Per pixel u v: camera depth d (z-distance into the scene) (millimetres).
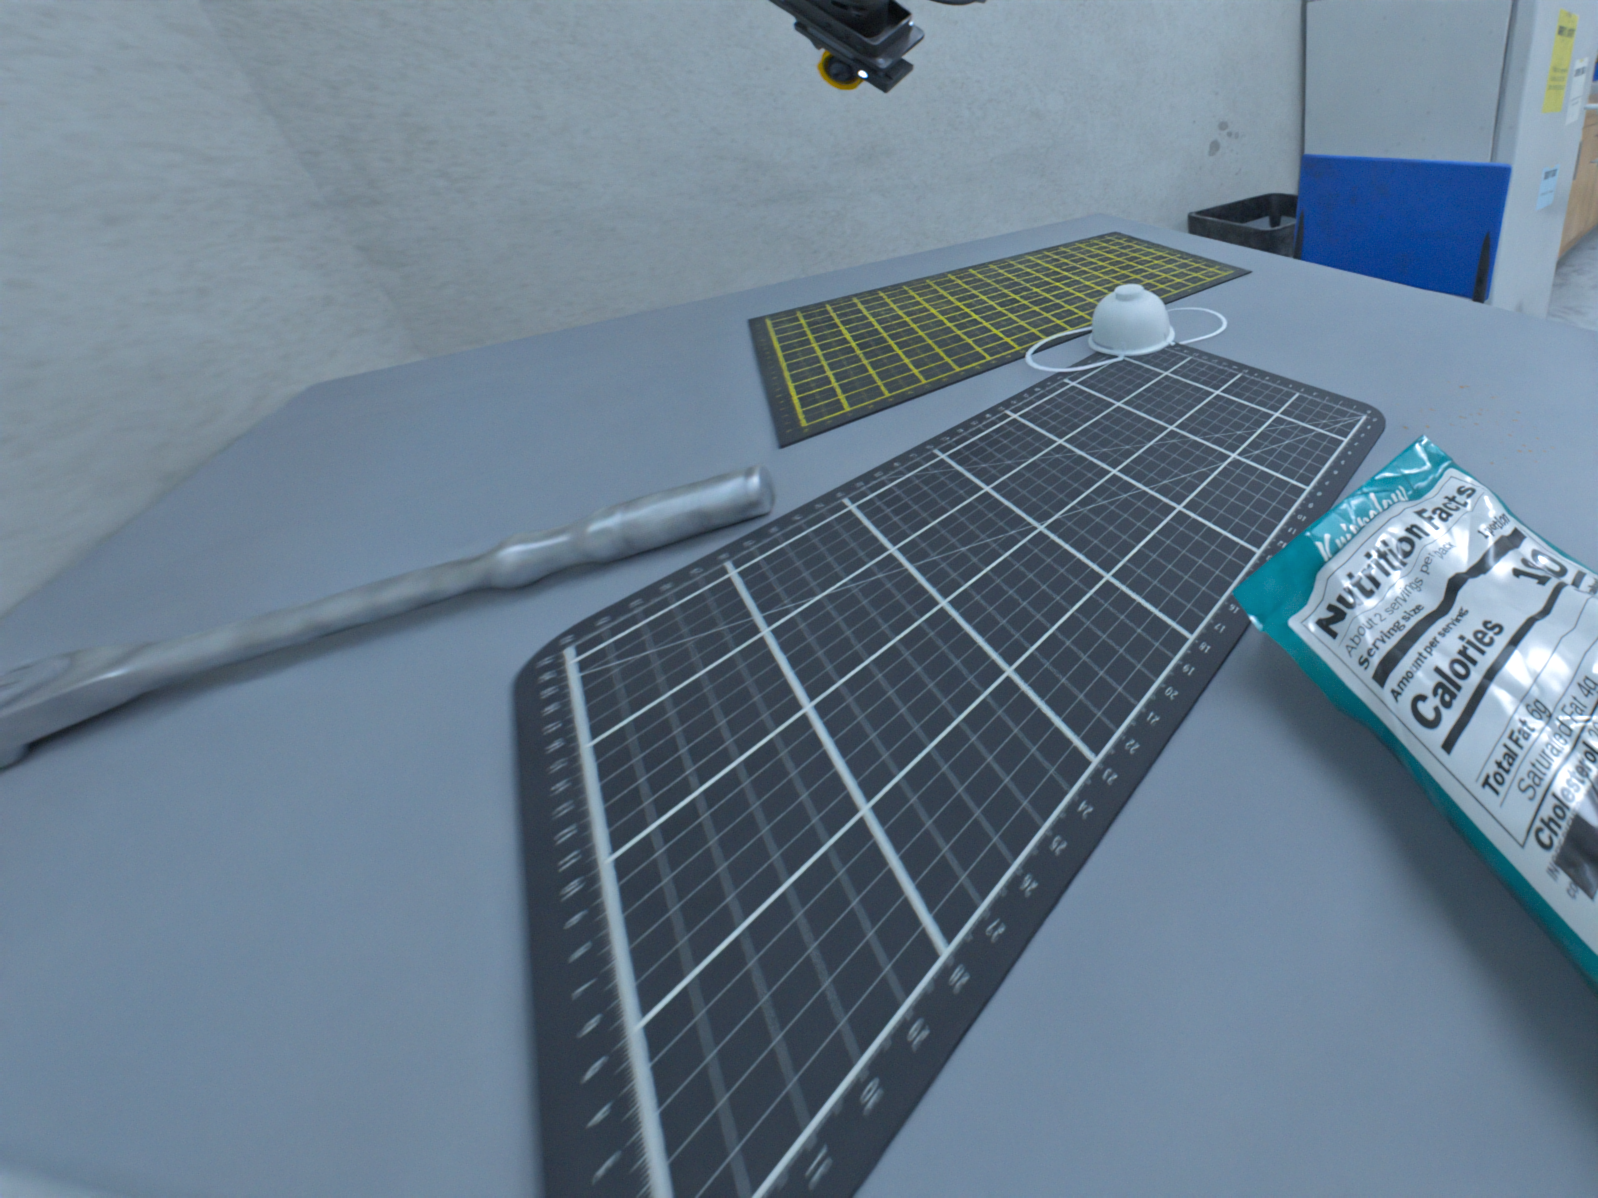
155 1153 114
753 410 384
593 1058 122
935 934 138
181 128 455
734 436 355
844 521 275
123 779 180
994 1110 115
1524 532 215
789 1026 125
